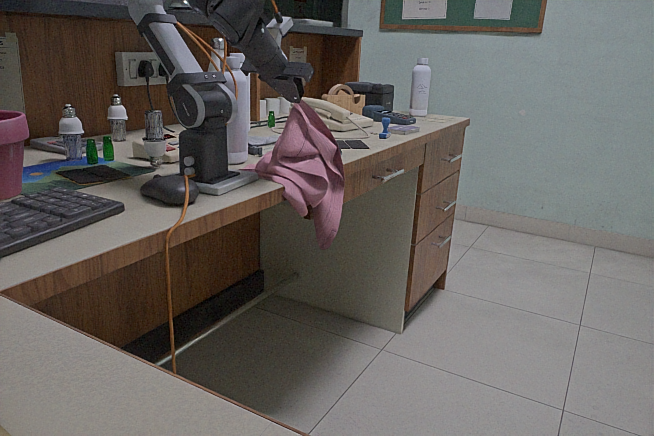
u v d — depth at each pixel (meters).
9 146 0.776
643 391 1.639
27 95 1.180
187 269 1.781
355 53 2.192
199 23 1.362
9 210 0.691
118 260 0.649
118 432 0.341
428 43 3.055
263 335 1.872
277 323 1.956
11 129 0.765
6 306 0.491
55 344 0.435
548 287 2.353
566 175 2.869
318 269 2.024
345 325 1.963
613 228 2.819
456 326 1.988
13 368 0.401
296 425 1.435
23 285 0.543
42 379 0.390
